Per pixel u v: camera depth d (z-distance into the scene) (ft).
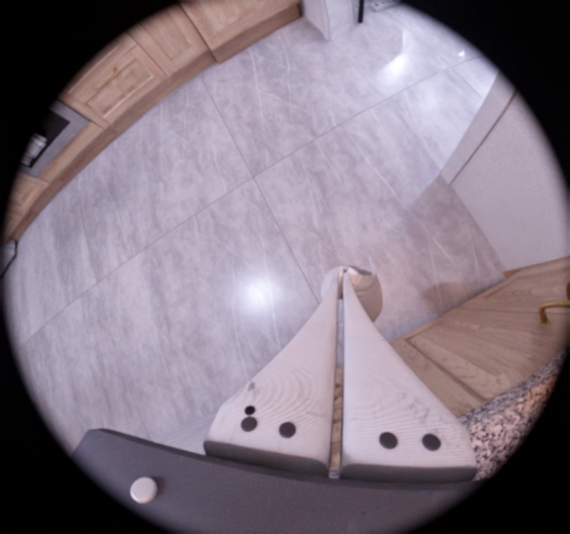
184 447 2.361
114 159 5.237
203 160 4.588
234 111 4.561
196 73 4.878
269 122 4.341
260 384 0.251
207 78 4.857
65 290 5.167
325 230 3.864
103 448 0.167
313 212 3.945
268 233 4.090
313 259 3.856
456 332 2.015
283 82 4.382
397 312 3.474
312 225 3.924
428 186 3.562
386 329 3.483
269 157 4.252
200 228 4.420
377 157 3.797
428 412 0.204
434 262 3.428
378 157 3.794
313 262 3.850
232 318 4.069
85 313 4.916
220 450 0.201
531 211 2.248
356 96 4.001
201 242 4.381
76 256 5.184
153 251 4.621
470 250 3.323
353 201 3.810
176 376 4.200
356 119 3.953
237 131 4.483
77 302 5.017
